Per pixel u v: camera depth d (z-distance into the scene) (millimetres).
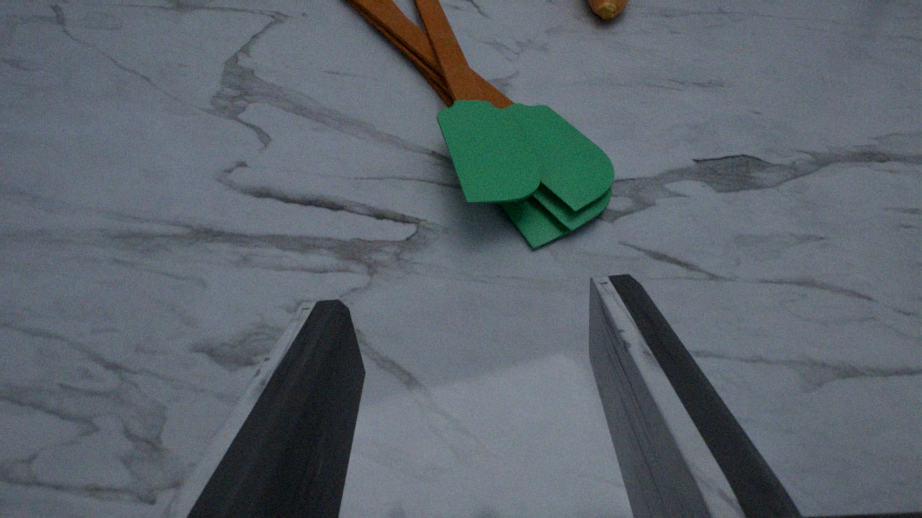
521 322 252
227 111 324
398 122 326
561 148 293
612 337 84
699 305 262
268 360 82
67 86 330
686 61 373
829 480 218
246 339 241
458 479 211
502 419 225
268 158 304
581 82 355
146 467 209
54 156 297
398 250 272
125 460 210
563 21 394
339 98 335
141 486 205
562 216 275
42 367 230
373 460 214
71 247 264
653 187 305
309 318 94
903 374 246
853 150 329
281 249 269
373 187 295
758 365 245
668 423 60
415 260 269
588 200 272
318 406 80
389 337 244
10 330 238
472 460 216
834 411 234
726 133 333
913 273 278
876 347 253
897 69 378
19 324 240
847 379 243
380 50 365
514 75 356
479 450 218
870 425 232
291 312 249
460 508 205
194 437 216
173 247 267
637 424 73
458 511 205
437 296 258
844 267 279
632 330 79
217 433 67
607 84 355
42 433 214
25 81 331
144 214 278
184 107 324
